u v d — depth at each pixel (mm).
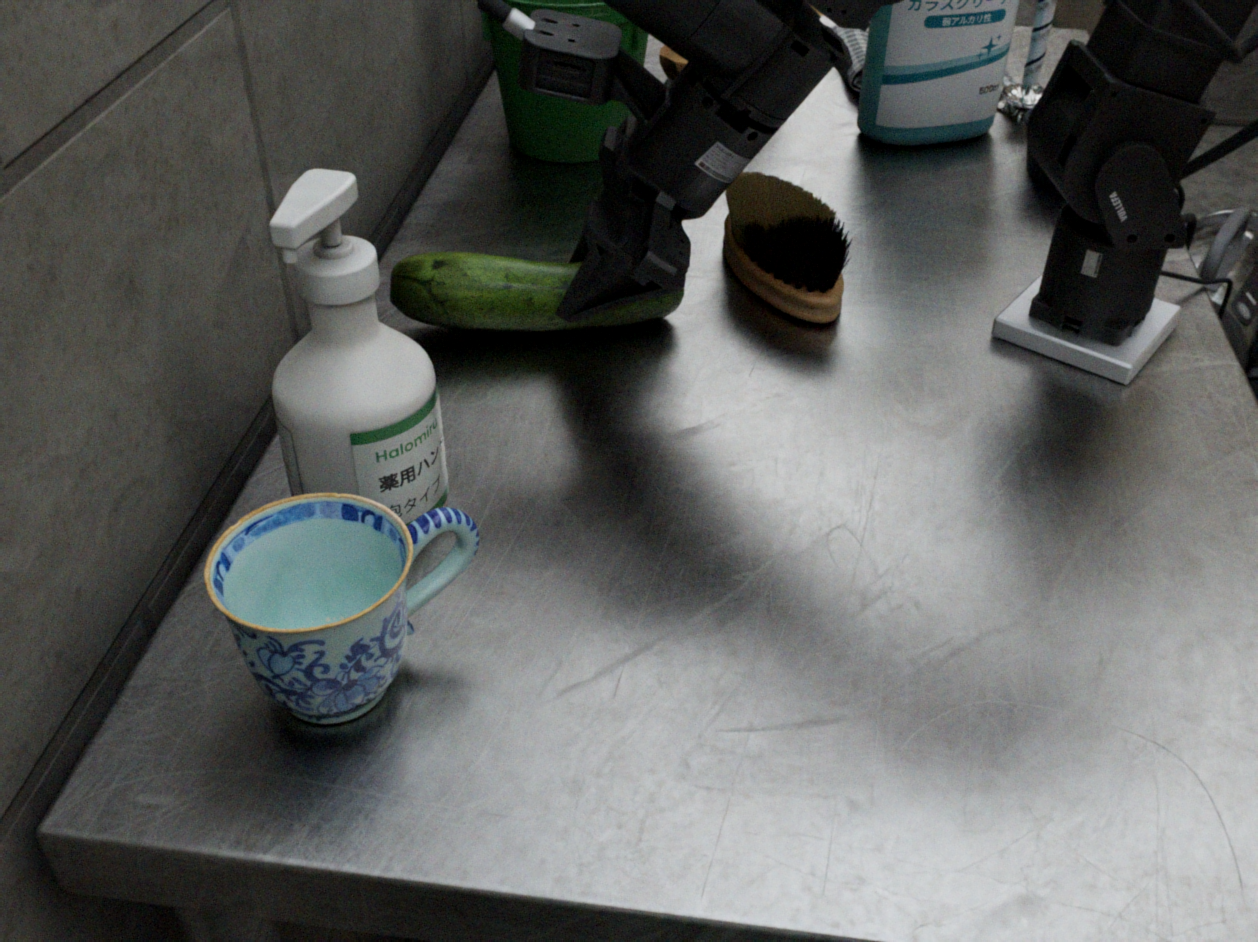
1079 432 642
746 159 623
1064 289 683
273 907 454
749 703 496
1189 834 449
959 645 522
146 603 539
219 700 495
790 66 581
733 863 438
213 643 519
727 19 563
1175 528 583
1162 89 601
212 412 587
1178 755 478
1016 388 673
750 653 518
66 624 476
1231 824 453
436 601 540
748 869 436
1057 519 587
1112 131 608
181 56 525
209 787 462
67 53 442
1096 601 544
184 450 562
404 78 834
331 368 516
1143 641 525
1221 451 630
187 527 572
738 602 541
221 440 600
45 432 450
